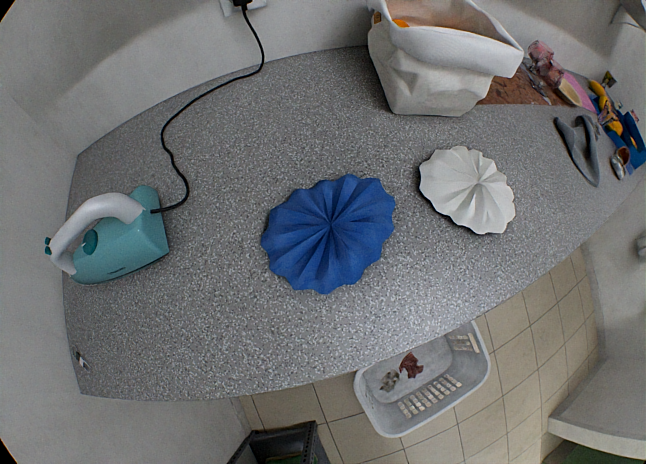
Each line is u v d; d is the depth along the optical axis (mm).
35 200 262
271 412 1015
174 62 373
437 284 326
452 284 326
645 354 438
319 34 440
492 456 853
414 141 398
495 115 430
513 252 339
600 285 1053
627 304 746
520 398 976
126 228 271
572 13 284
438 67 280
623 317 771
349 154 387
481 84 296
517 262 333
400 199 364
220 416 799
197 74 431
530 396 970
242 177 376
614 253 903
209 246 342
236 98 432
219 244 343
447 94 331
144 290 319
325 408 1028
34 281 231
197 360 291
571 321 1100
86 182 385
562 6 277
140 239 277
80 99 297
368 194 339
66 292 306
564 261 1235
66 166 381
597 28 283
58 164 347
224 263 335
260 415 1007
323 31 434
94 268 271
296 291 325
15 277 174
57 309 284
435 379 1043
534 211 361
